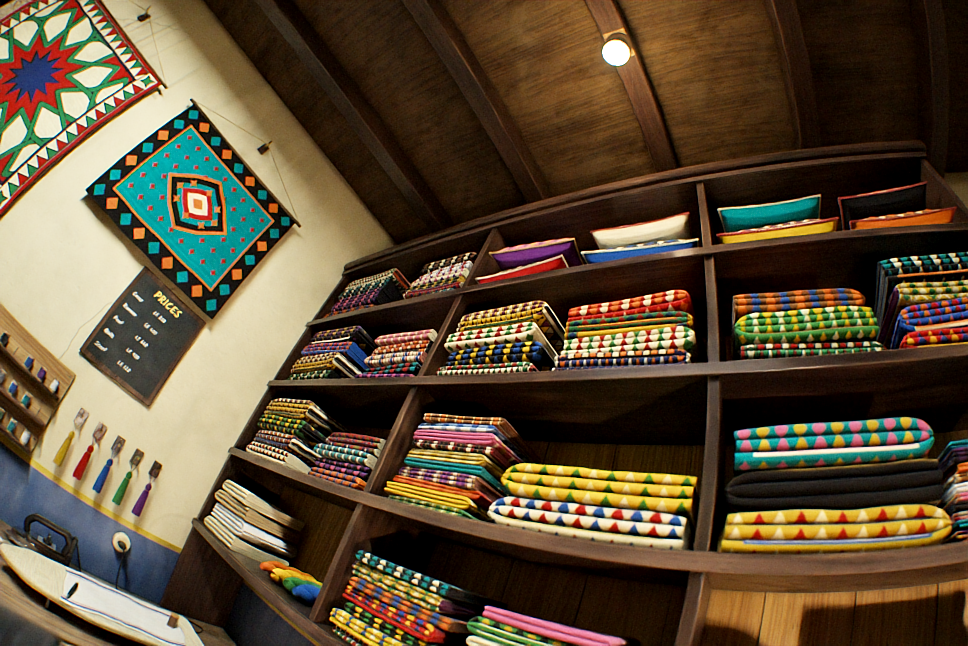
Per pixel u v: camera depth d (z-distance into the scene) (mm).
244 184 1411
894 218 593
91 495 867
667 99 1169
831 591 490
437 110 1478
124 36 822
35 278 743
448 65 1208
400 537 922
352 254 1960
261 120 1491
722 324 883
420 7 1035
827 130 990
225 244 1353
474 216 1906
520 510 674
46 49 551
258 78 1446
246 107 1417
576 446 1020
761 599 570
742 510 505
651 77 1124
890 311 548
